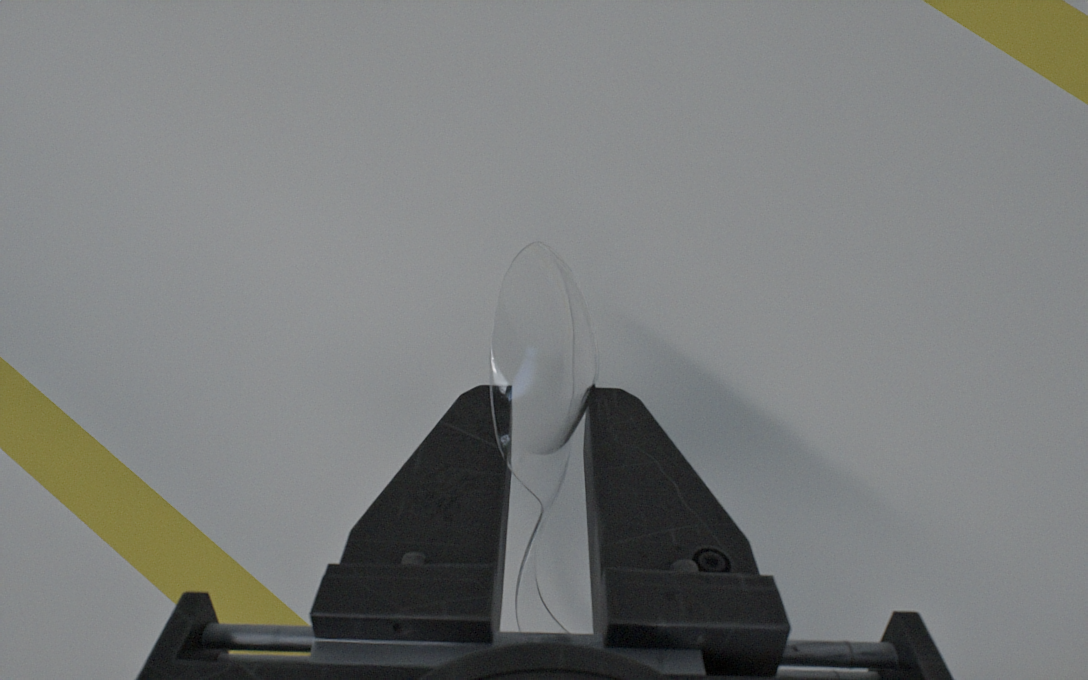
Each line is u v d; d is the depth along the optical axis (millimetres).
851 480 273
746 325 280
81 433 300
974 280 274
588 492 188
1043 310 272
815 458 275
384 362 292
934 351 274
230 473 294
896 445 273
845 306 278
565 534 280
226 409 296
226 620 289
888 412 274
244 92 305
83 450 300
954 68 281
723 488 277
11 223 310
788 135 284
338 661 129
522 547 282
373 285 294
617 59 293
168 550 293
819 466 274
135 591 293
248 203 302
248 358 297
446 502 163
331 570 138
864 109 283
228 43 308
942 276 276
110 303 304
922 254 277
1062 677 262
